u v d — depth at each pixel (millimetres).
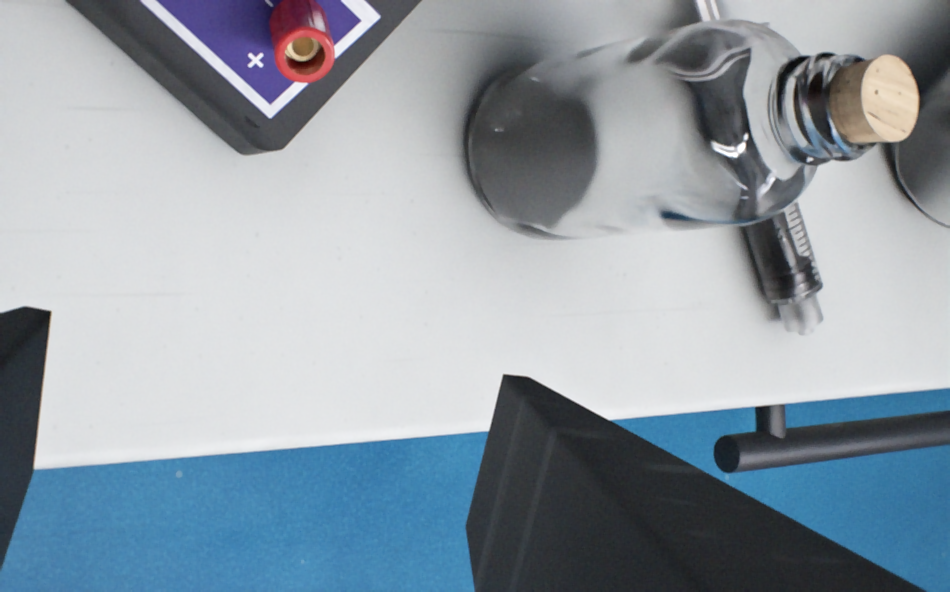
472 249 368
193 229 329
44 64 311
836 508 1557
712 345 410
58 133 312
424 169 362
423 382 360
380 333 354
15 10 308
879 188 449
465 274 367
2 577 1084
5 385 82
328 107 348
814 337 432
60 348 311
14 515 92
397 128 358
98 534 1126
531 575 87
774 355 423
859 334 442
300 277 343
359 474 1251
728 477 1475
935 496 1644
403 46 359
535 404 91
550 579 85
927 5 465
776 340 423
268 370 337
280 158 341
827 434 542
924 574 1631
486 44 373
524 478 90
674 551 71
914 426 567
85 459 314
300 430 341
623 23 397
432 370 361
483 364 369
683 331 405
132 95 322
